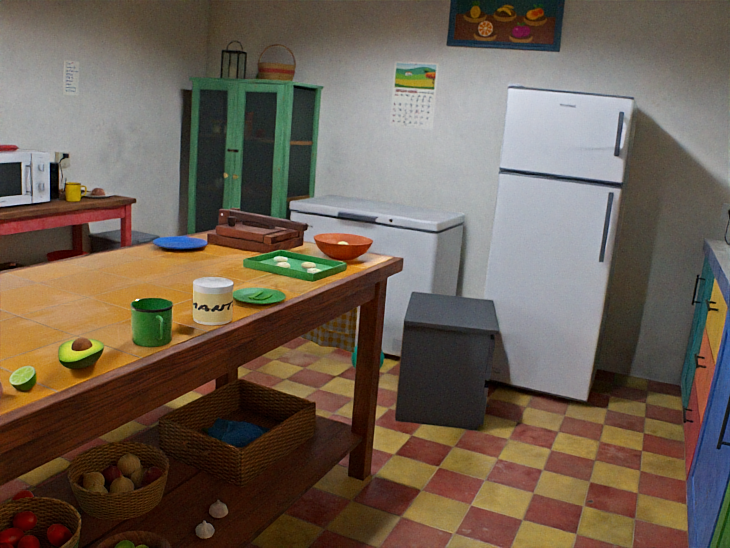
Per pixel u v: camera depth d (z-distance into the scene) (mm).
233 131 4089
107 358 1147
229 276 1817
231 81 4035
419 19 3899
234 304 1558
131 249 2038
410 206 3982
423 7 3876
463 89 3864
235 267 1928
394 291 3588
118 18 3747
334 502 2233
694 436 2425
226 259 2021
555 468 2593
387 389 3273
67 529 1530
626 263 3642
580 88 3585
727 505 1513
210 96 4129
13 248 3345
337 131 4255
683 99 3367
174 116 4386
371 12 4018
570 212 3076
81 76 3577
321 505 2206
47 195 3053
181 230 4665
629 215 3592
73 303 1438
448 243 3654
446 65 3881
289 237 2247
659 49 3372
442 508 2252
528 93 3062
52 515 1593
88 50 3586
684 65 3334
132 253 1985
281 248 2206
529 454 2700
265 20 4340
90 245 3873
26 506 1574
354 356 3389
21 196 2910
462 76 3853
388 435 2778
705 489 1939
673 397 3433
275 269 1893
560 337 3196
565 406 3228
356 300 2100
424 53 3924
